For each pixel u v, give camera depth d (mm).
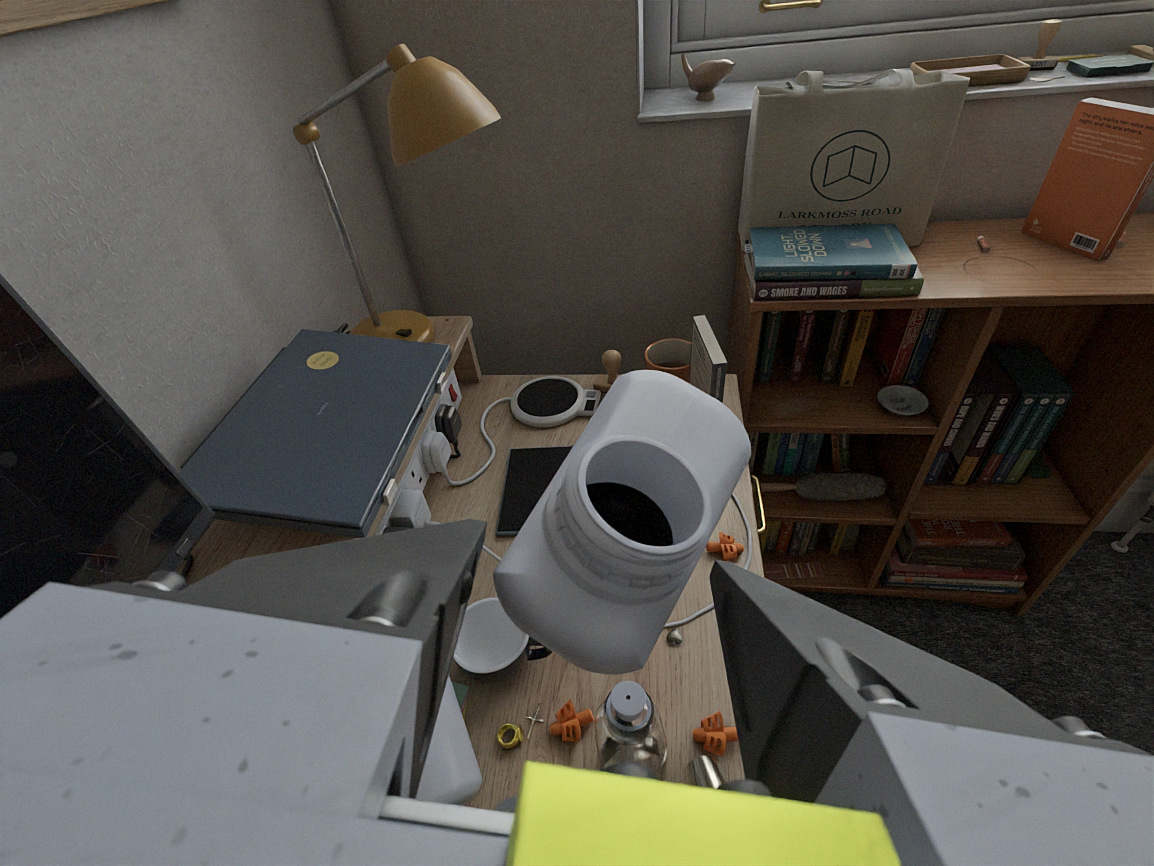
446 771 476
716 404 154
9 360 366
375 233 1110
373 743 55
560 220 1153
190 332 681
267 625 65
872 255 865
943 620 1389
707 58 1092
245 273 769
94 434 416
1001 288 862
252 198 780
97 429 418
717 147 1027
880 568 1325
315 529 566
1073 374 1194
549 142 1056
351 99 1019
